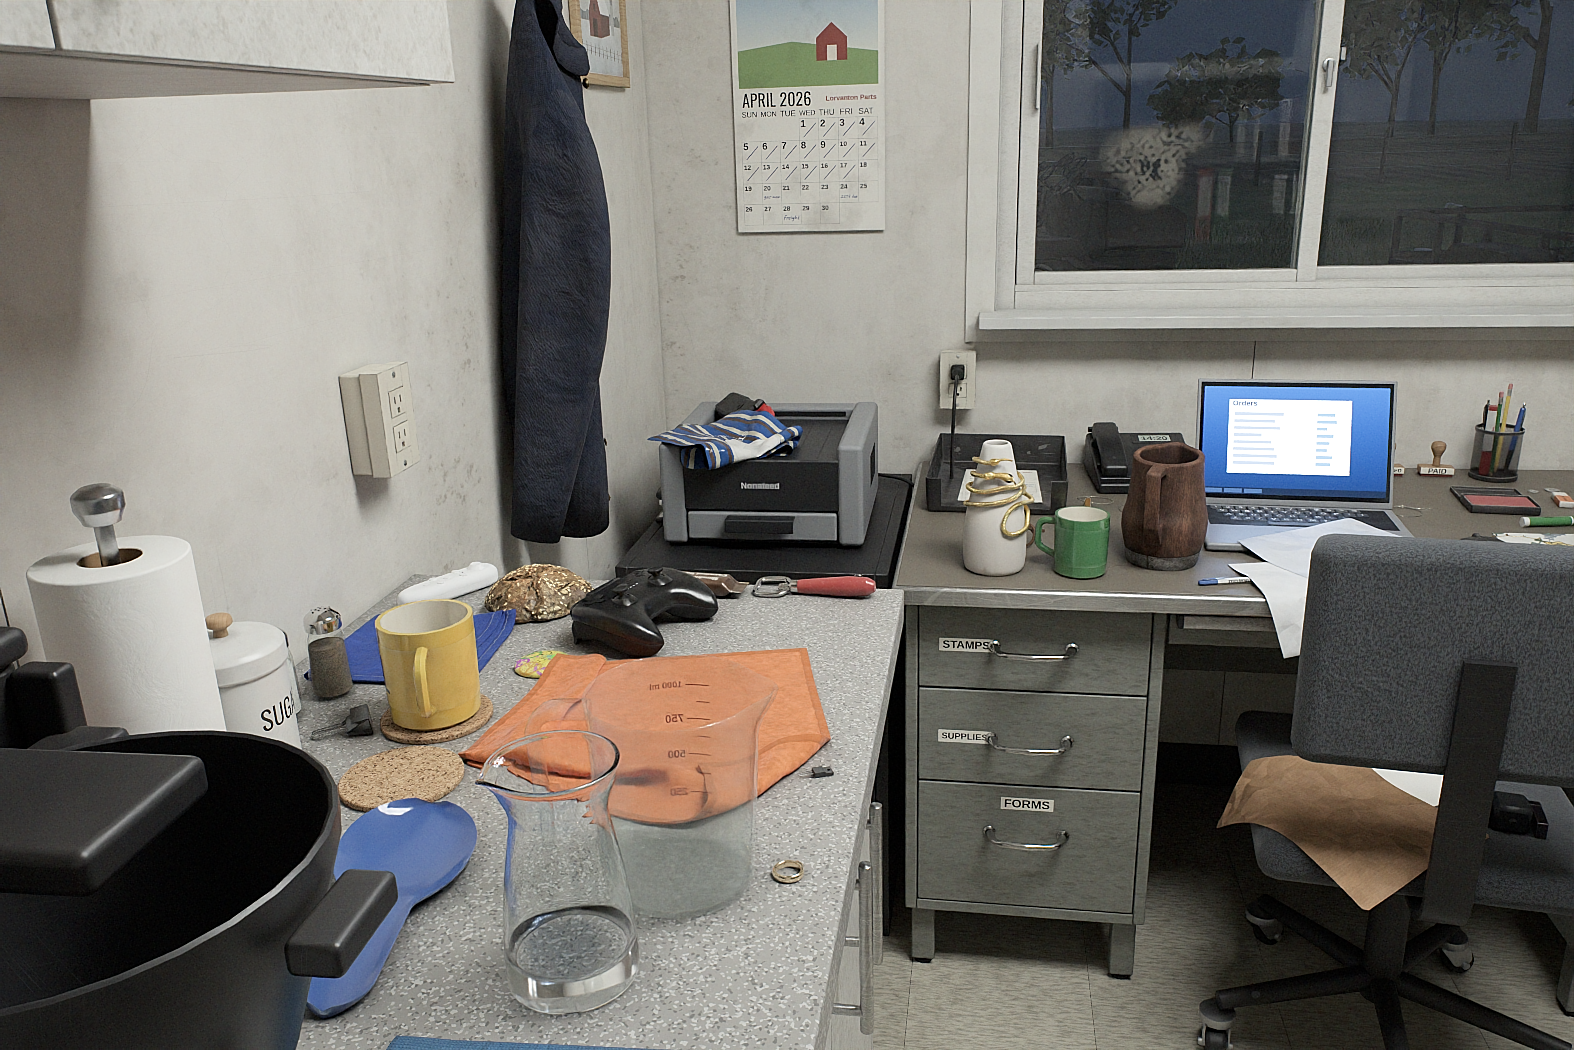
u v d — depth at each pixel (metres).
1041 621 1.875
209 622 0.970
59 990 0.427
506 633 1.277
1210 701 2.620
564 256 1.610
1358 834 1.663
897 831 2.369
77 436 0.927
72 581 0.779
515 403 1.672
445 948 0.785
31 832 0.345
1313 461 2.114
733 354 2.555
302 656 1.241
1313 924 2.014
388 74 0.783
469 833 0.894
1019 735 1.941
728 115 2.404
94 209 0.940
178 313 1.039
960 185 2.373
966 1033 1.967
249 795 0.439
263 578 1.171
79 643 0.788
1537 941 2.142
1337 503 2.106
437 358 1.529
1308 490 2.116
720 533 2.133
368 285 1.356
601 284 1.601
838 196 2.408
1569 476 2.299
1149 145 2.335
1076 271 2.430
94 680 0.797
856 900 1.318
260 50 0.646
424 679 1.010
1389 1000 1.822
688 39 2.372
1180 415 2.440
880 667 1.175
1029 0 2.281
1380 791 1.765
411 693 1.047
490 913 0.819
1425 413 2.361
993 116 2.317
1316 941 1.991
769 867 0.860
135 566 0.804
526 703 1.117
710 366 2.571
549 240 1.606
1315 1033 1.943
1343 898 2.276
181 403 1.046
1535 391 2.316
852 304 2.480
